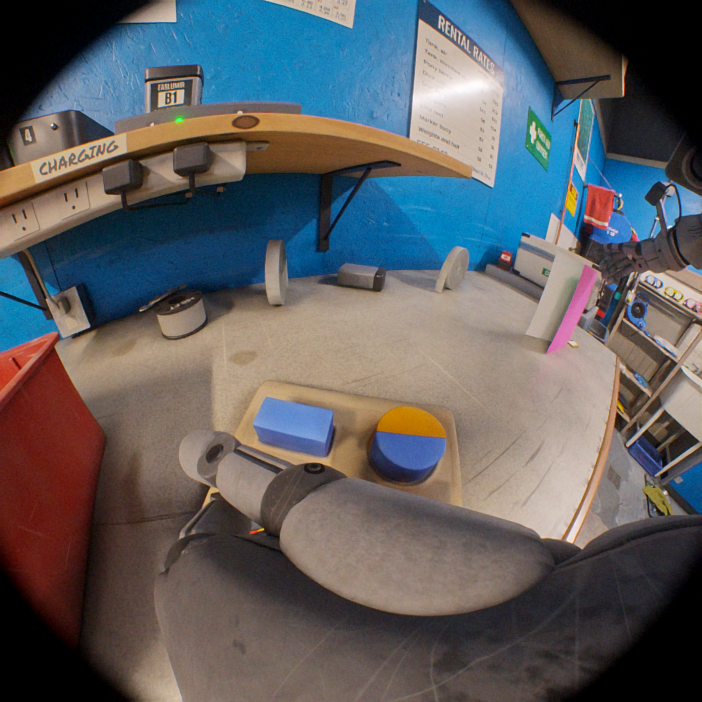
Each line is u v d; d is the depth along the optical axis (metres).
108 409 0.161
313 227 0.441
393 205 0.484
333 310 0.367
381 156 0.200
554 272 0.289
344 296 0.418
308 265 0.489
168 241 0.313
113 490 0.101
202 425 0.175
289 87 0.221
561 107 0.369
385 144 0.159
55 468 0.057
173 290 0.290
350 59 0.204
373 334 0.317
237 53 0.133
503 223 0.683
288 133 0.126
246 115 0.099
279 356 0.263
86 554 0.050
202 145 0.095
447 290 0.510
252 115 0.101
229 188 0.315
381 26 0.150
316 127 0.128
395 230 0.529
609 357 0.354
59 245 0.166
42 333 0.204
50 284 0.183
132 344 0.257
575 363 0.308
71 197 0.064
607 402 0.222
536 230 0.814
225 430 0.176
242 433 0.158
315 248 0.472
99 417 0.149
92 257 0.228
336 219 0.388
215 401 0.199
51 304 0.186
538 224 0.795
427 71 0.247
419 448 0.134
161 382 0.208
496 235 0.705
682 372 0.546
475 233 0.653
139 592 0.053
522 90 0.306
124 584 0.052
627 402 1.225
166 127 0.075
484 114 0.360
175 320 0.260
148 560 0.073
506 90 0.306
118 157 0.068
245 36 0.113
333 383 0.234
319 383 0.233
